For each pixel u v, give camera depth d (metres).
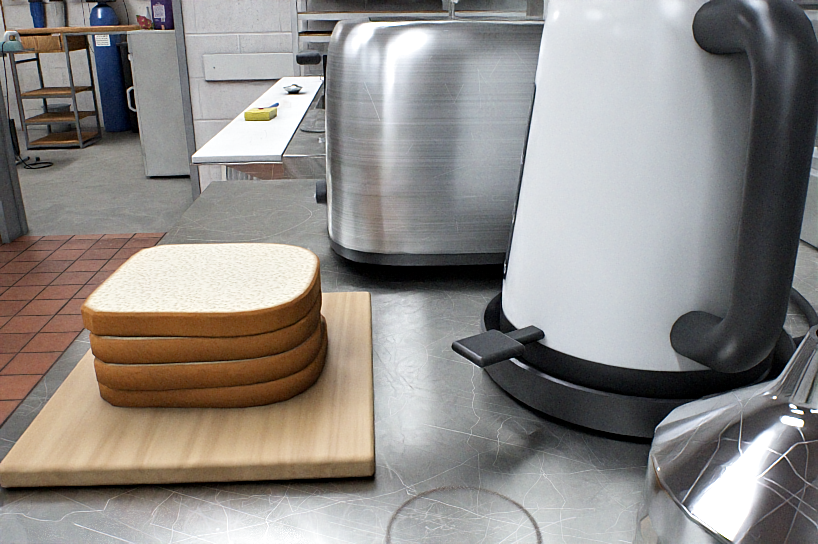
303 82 2.411
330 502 0.307
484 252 0.564
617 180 0.332
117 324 0.341
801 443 0.134
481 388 0.399
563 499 0.308
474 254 0.564
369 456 0.319
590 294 0.350
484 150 0.537
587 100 0.334
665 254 0.332
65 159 5.574
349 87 0.534
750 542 0.128
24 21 6.685
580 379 0.364
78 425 0.342
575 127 0.341
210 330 0.342
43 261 3.304
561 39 0.344
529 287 0.379
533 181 0.373
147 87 4.670
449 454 0.340
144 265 0.402
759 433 0.141
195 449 0.323
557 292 0.363
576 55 0.336
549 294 0.367
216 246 0.434
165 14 4.579
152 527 0.291
